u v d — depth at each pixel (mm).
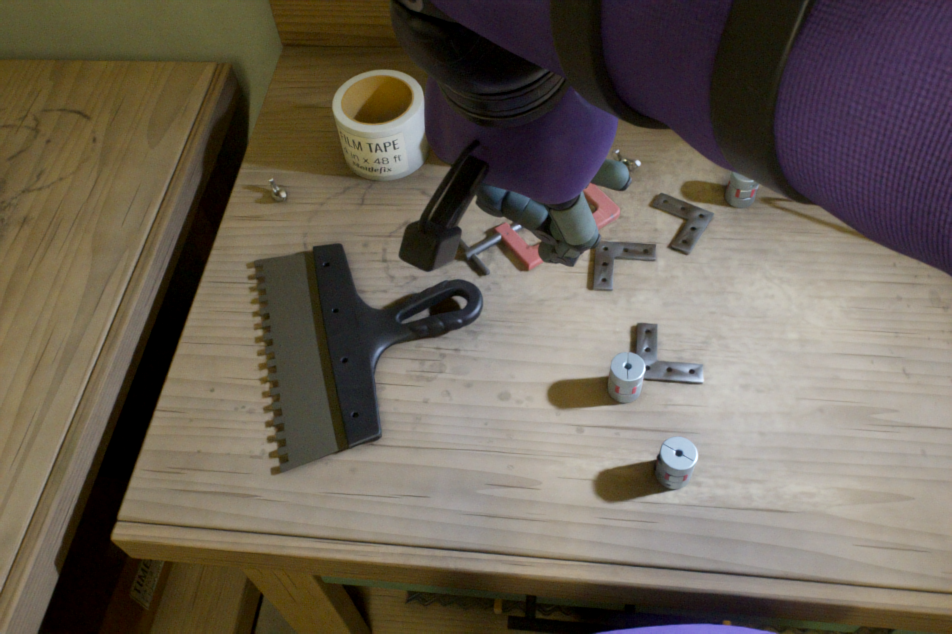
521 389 791
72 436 802
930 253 151
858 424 745
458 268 878
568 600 832
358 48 1096
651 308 831
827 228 870
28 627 733
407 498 739
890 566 674
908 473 716
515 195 461
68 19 1141
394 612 1375
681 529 704
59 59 1201
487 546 709
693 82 174
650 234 884
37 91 1097
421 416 783
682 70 175
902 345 786
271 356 834
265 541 728
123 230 946
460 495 736
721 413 761
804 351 791
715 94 167
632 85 196
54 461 790
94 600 1262
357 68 1073
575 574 691
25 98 1091
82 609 1255
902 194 146
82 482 805
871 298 818
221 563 760
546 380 795
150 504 754
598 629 764
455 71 304
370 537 721
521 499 730
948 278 824
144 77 1097
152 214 957
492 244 886
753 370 784
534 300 848
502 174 388
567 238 443
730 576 681
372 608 1381
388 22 1060
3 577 727
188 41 1148
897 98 139
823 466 726
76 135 1043
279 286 876
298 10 1060
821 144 153
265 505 745
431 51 297
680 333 813
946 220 139
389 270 884
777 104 156
